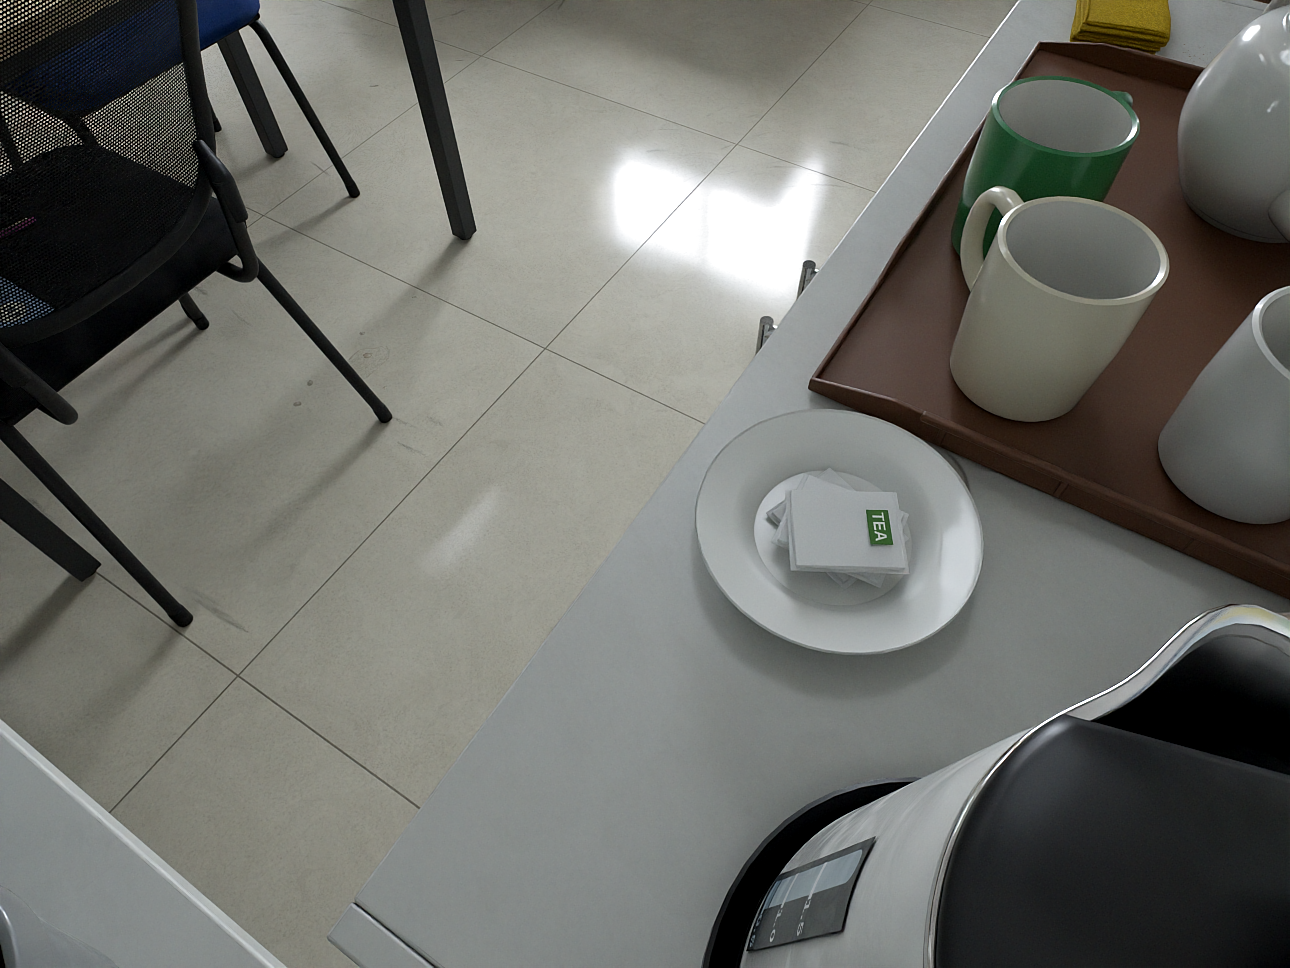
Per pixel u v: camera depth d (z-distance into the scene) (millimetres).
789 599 391
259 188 1929
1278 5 564
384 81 2182
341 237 1825
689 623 401
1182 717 186
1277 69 472
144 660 1265
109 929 449
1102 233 429
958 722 372
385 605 1313
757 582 395
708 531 409
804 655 391
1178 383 476
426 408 1542
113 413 1546
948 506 417
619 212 1861
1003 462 439
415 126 2063
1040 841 139
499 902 333
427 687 1235
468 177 1941
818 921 205
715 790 357
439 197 1900
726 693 381
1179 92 644
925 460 432
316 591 1328
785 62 2208
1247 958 126
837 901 196
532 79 2178
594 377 1580
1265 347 363
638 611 405
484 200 1892
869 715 374
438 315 1682
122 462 1481
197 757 1180
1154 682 166
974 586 388
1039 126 512
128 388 1581
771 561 414
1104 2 701
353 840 1114
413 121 2075
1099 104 485
